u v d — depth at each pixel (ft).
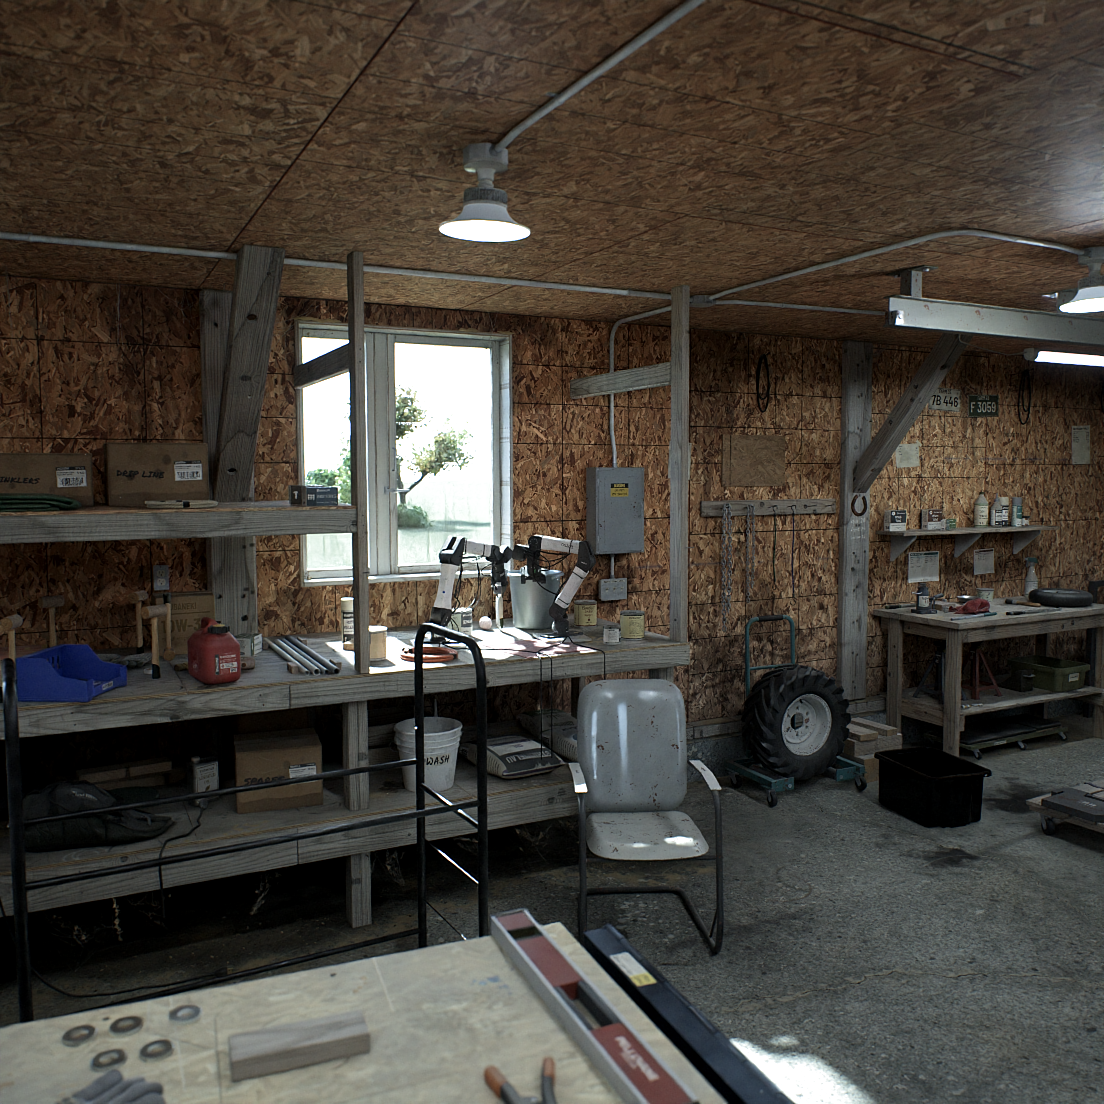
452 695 16.276
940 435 21.079
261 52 6.150
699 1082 4.125
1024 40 5.993
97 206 9.664
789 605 19.457
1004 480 22.101
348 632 14.053
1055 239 11.134
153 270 12.715
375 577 15.622
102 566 13.718
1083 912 12.661
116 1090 3.929
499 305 15.482
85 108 7.070
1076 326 14.419
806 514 19.505
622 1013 4.662
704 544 18.415
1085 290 11.554
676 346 13.960
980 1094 8.947
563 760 14.408
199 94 6.830
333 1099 4.017
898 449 20.530
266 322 12.149
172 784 13.311
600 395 17.189
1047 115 7.264
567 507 17.034
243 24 5.762
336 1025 4.382
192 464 12.382
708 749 18.293
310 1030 4.342
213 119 7.316
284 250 11.489
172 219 10.181
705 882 13.686
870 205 9.739
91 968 11.299
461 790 13.049
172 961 11.470
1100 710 20.949
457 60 6.288
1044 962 11.371
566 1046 4.392
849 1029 10.027
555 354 16.735
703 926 12.183
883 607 20.636
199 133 7.615
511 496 16.514
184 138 7.725
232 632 14.395
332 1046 4.272
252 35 5.909
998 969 11.220
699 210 9.925
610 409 17.227
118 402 13.674
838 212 10.002
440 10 5.603
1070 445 23.079
